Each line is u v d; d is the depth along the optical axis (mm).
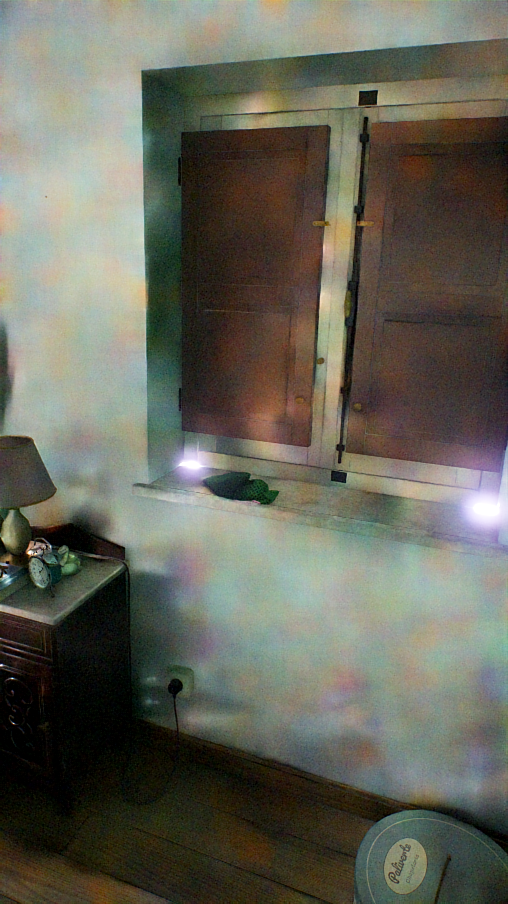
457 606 1502
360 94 1482
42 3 1481
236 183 1616
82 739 1710
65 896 1505
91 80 1487
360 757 1719
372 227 1522
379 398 1628
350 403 1658
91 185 1559
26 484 1626
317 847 1659
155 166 1551
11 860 1592
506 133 1371
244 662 1777
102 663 1759
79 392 1738
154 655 1893
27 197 1634
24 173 1619
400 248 1513
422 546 1494
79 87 1502
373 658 1622
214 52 1368
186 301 1752
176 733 1934
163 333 1703
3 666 1624
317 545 1595
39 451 1846
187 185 1663
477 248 1452
